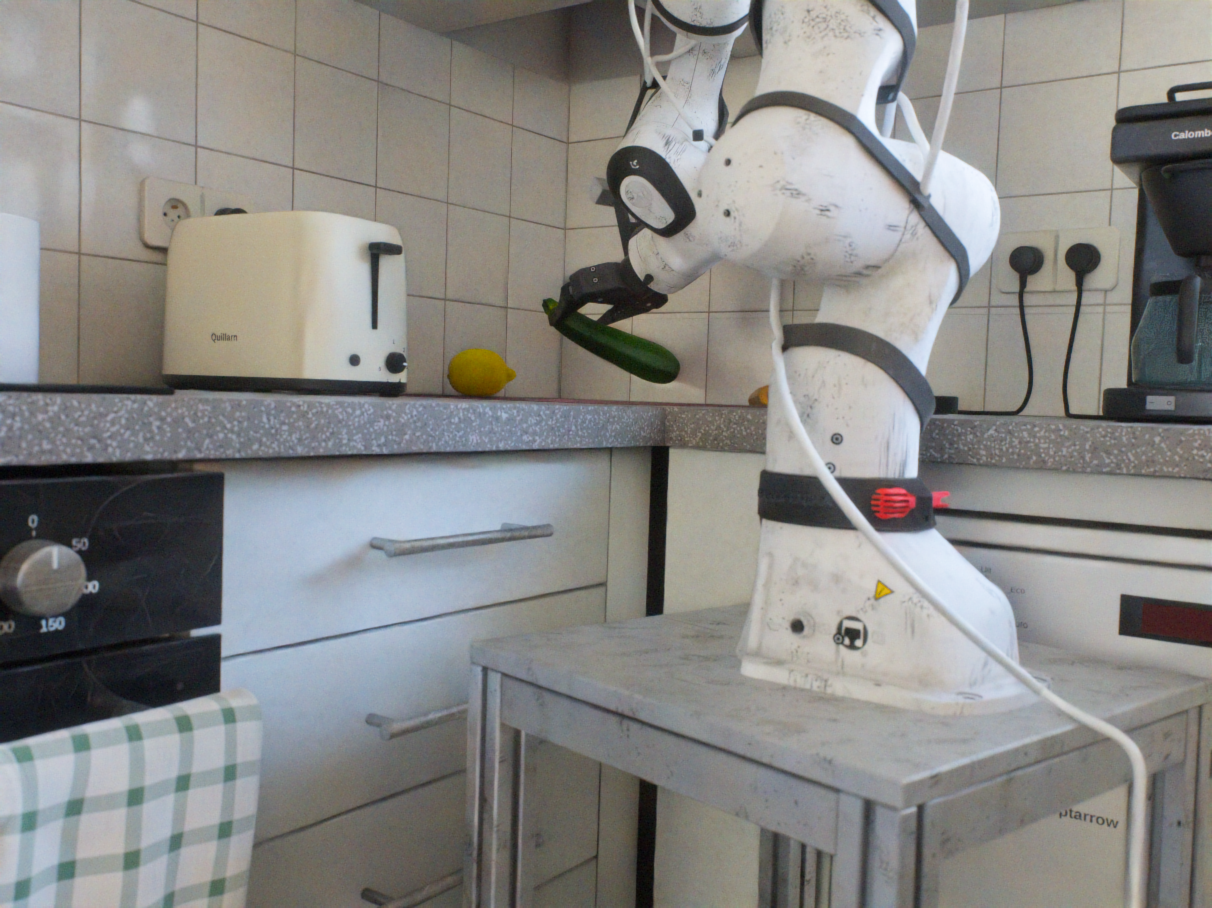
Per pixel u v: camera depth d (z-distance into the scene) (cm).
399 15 167.9
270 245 119.8
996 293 160.4
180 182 140.3
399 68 169.9
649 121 128.5
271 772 85.8
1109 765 74.8
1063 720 71.8
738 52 180.1
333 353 119.1
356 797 92.8
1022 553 101.1
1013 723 70.7
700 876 123.2
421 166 174.6
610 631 93.9
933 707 72.2
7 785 58.6
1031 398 157.9
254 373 121.0
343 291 119.6
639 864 198.4
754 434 113.7
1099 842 98.1
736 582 119.8
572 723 79.5
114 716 70.2
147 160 137.9
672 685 77.0
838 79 78.8
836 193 76.6
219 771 69.2
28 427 65.4
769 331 180.9
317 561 88.1
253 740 71.6
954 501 106.8
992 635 76.4
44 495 66.2
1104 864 97.9
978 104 161.3
